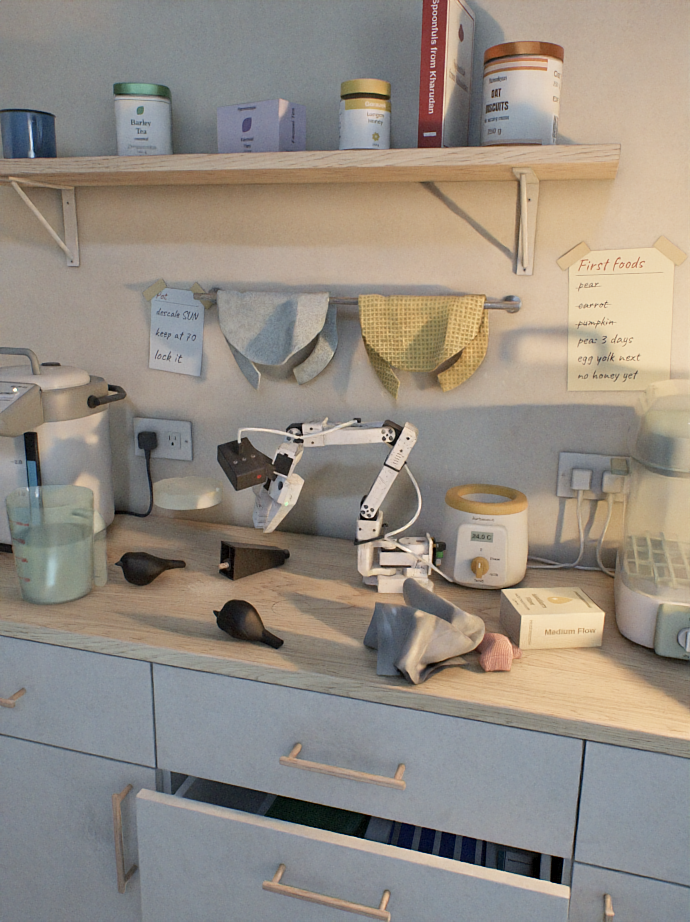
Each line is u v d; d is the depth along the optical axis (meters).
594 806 0.866
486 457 1.292
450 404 1.289
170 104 1.243
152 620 1.058
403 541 1.160
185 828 0.975
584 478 1.222
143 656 0.997
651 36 1.087
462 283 1.239
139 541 1.355
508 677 0.927
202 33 1.268
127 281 1.410
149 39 1.296
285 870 0.944
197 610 1.091
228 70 1.270
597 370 1.208
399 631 0.936
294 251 1.307
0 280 1.488
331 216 1.275
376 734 0.927
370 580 1.186
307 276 1.310
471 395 1.276
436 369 1.283
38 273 1.461
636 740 0.830
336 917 0.938
